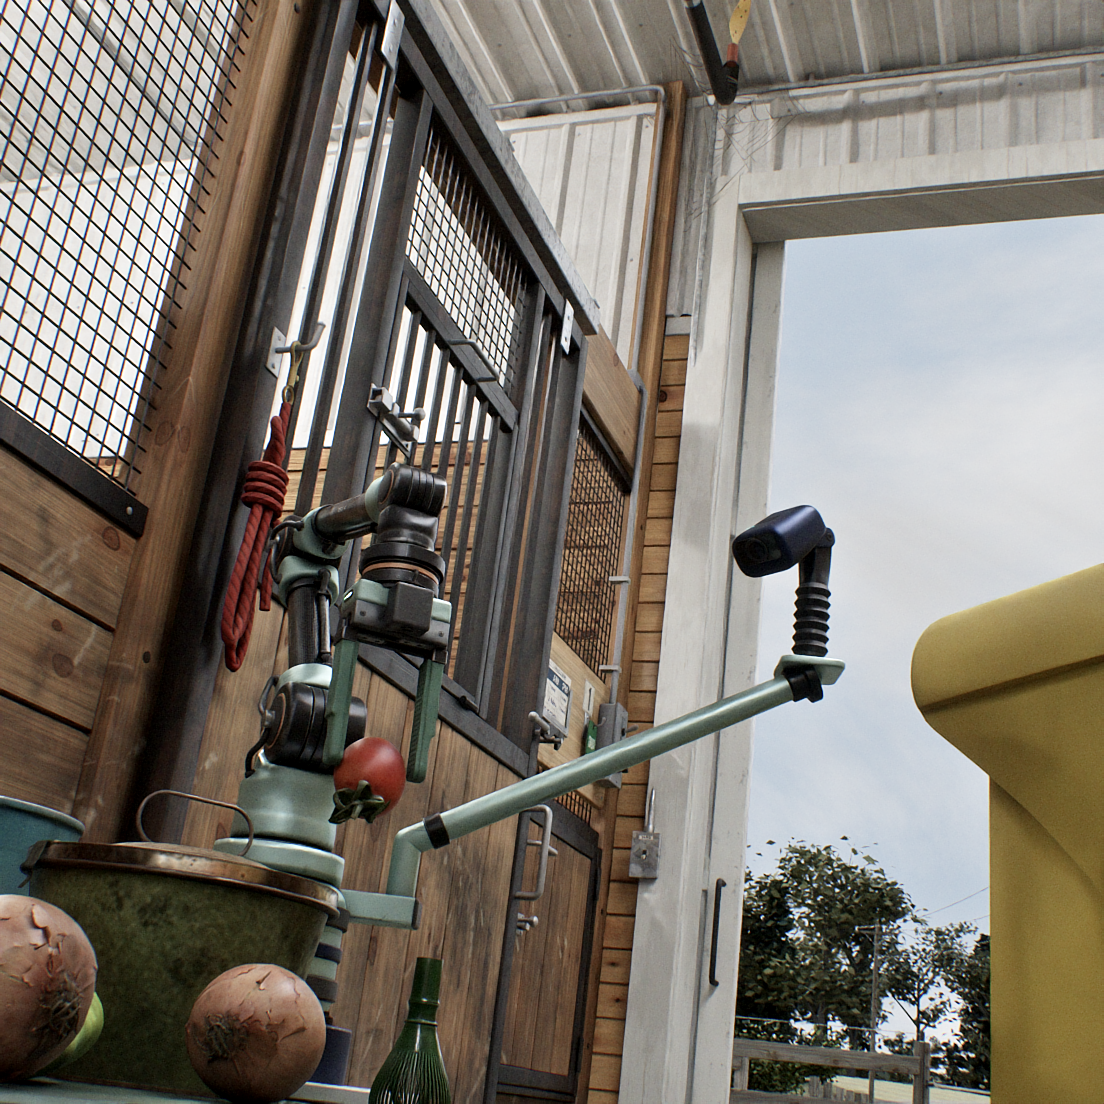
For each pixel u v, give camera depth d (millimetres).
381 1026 2314
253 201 2095
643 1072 3464
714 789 3945
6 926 568
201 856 838
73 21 4588
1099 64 4162
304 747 1238
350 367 2315
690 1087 3663
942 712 2009
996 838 1879
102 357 4986
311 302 2156
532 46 4462
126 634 1806
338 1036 1185
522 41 4446
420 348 4557
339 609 1232
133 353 4946
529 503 3205
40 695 1675
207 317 1978
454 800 2603
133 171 5264
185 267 2019
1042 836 1812
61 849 850
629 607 3896
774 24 4252
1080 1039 1676
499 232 2891
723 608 4077
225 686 1896
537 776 1316
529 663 3037
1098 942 1693
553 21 4333
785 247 4534
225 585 1886
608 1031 3555
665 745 1322
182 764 1788
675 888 3611
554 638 3336
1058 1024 1710
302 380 2113
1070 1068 1677
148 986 822
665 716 3796
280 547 1444
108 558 1799
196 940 833
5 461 1624
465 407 2693
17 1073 566
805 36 4284
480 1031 2705
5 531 1622
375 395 2301
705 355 4184
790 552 1323
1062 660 1820
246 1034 747
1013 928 1812
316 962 1201
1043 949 1761
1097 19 4081
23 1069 568
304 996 772
